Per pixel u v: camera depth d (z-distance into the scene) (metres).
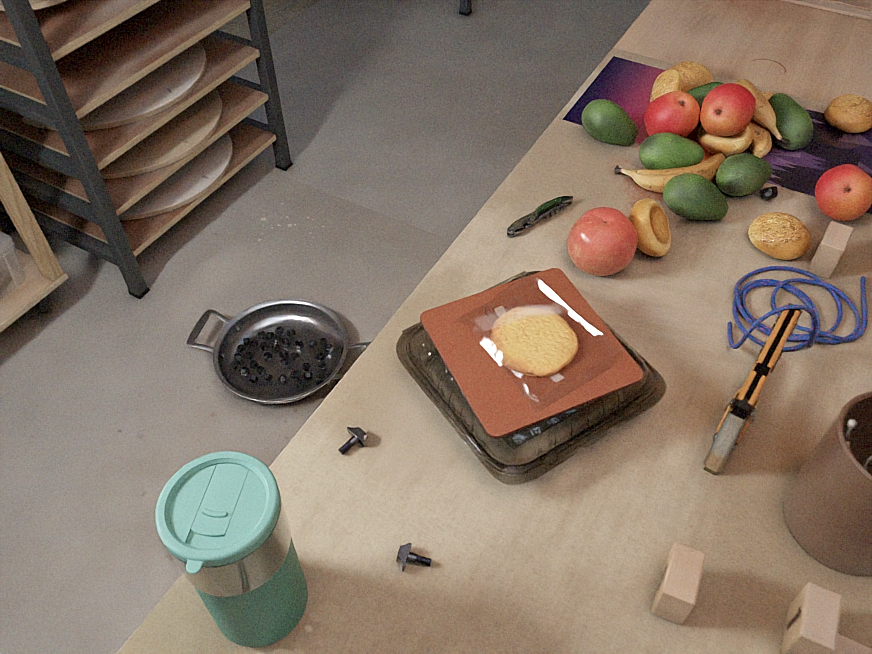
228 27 2.960
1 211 2.084
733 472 0.778
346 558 0.717
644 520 0.743
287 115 2.567
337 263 2.098
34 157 1.777
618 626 0.676
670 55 1.317
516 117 2.561
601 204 1.055
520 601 0.690
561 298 0.839
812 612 0.635
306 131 2.507
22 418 1.761
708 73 1.219
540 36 2.916
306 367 1.831
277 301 1.935
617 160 1.120
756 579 0.704
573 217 1.037
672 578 0.654
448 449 0.795
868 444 0.725
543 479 0.772
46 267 1.835
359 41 2.890
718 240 1.007
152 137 2.005
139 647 0.663
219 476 0.572
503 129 2.516
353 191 2.304
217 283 2.047
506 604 0.688
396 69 2.760
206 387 1.819
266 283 2.047
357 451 0.793
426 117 2.561
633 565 0.713
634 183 1.084
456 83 2.699
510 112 2.580
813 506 0.689
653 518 0.744
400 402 0.834
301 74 2.737
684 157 1.059
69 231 1.995
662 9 1.426
